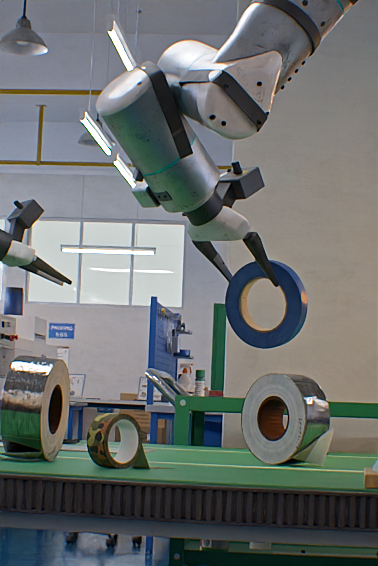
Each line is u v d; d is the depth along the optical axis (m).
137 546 7.951
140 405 15.013
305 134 3.604
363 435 3.518
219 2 10.820
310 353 3.550
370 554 3.231
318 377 3.542
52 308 17.437
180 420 2.970
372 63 3.606
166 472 1.762
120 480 1.591
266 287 3.576
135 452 1.814
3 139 15.900
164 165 1.814
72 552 7.471
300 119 3.609
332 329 3.551
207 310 17.253
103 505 1.573
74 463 1.886
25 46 10.404
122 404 15.032
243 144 3.617
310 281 3.567
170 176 1.823
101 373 17.302
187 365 8.359
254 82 1.692
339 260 3.565
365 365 3.534
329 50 3.619
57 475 1.611
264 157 3.609
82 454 2.198
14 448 1.888
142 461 1.837
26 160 15.850
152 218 17.426
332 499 1.535
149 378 3.031
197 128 15.699
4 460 1.868
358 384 3.531
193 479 1.629
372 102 3.596
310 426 2.078
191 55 1.777
